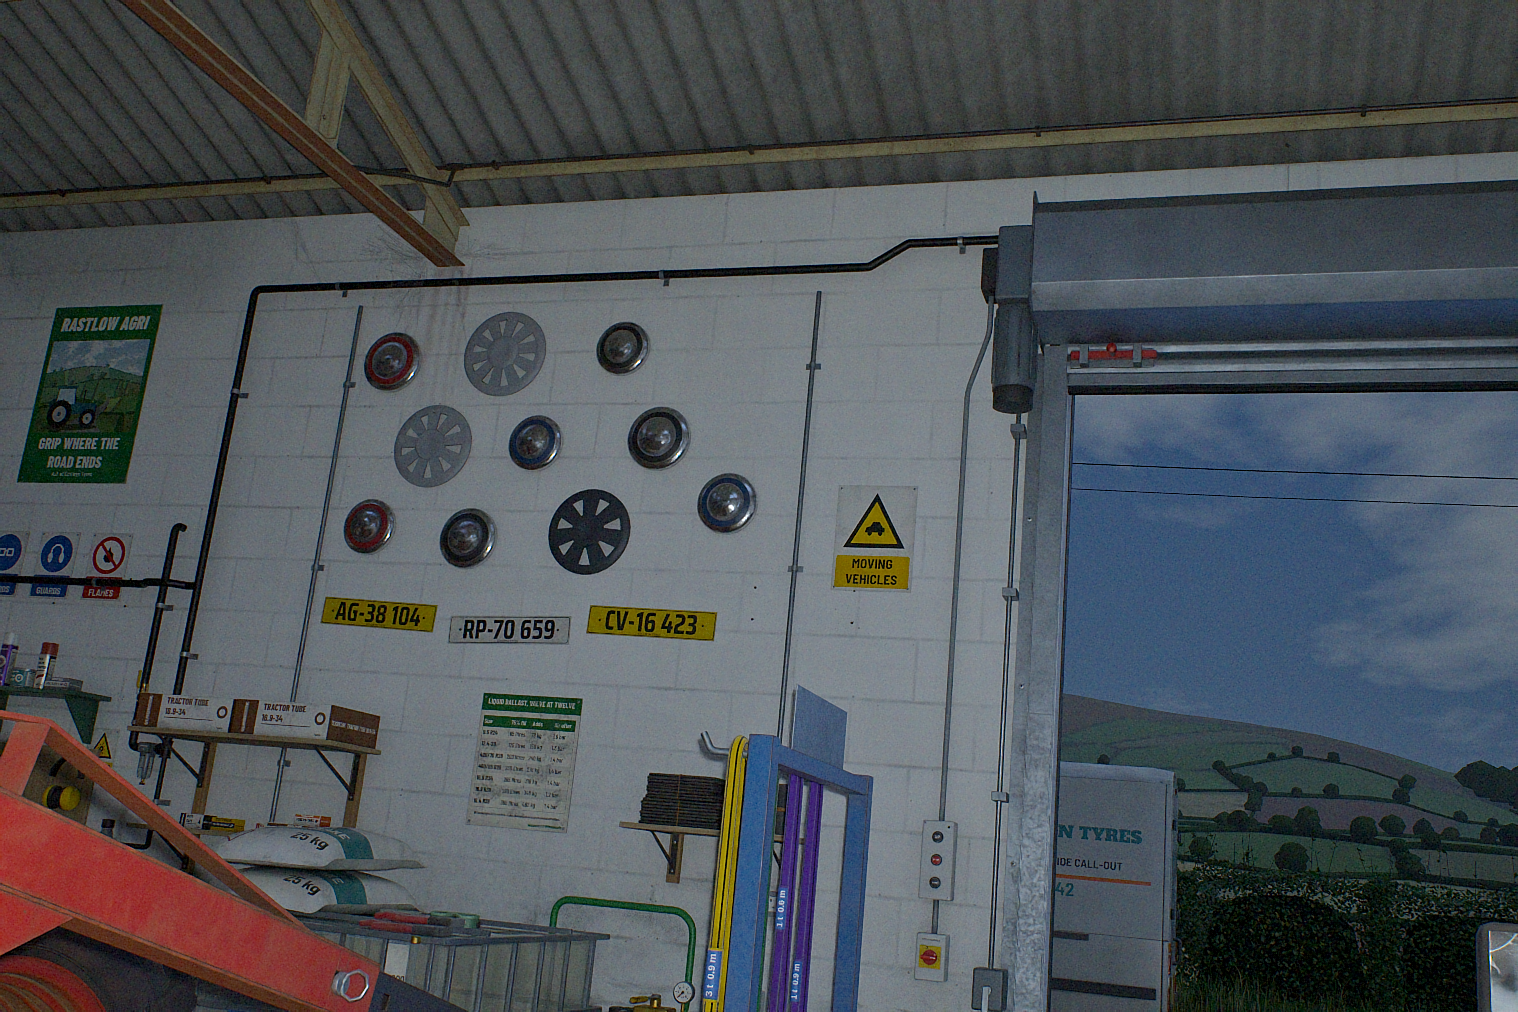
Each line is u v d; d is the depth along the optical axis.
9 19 5.751
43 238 6.861
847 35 5.098
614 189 6.011
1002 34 4.945
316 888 4.514
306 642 5.853
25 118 6.227
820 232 5.681
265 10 5.462
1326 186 5.149
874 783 5.043
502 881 5.339
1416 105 4.840
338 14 5.268
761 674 5.266
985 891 4.840
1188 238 4.762
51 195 6.576
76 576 6.273
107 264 6.702
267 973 1.848
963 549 5.175
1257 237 4.696
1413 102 4.920
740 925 2.704
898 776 5.025
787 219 5.738
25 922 1.471
